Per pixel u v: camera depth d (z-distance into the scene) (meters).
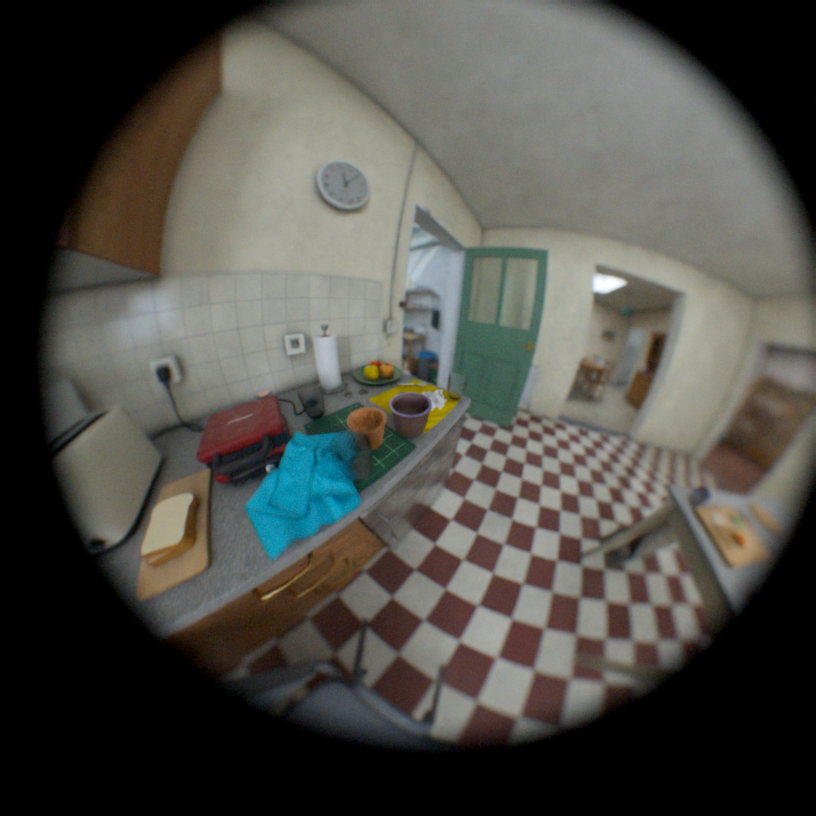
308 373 0.558
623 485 0.541
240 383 0.296
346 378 0.686
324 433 0.339
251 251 0.229
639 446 0.858
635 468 0.624
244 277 0.241
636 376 1.919
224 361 0.236
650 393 0.914
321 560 0.124
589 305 1.282
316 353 0.491
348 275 0.611
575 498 0.653
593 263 1.104
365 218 0.550
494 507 0.752
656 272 0.567
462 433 1.568
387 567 0.338
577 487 0.743
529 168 0.549
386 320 0.894
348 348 0.720
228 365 0.251
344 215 0.460
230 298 0.219
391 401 0.398
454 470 1.099
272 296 0.354
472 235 1.556
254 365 0.343
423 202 0.795
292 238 0.335
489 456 1.252
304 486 0.168
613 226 0.664
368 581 0.238
